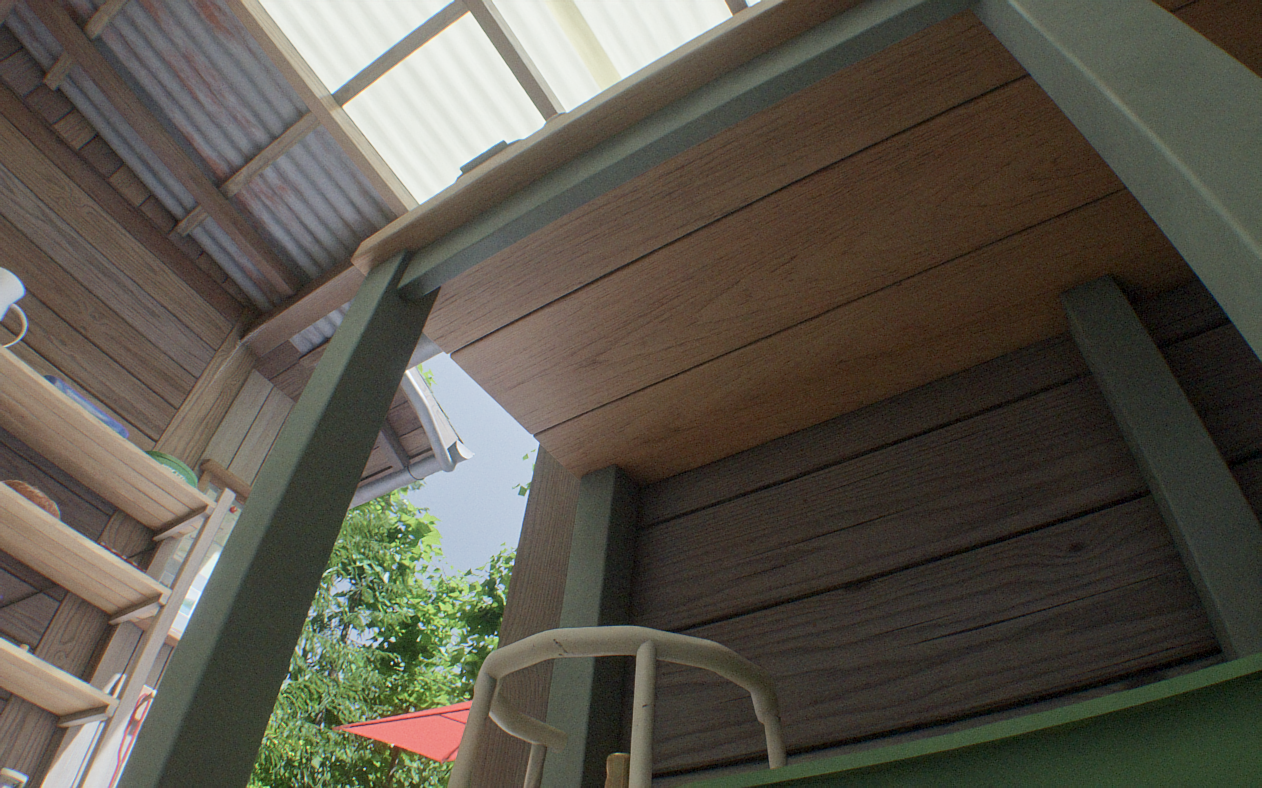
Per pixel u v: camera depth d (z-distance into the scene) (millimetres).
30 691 1585
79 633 1827
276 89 2233
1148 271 706
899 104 601
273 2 2046
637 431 892
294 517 498
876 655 656
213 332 2581
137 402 2228
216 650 412
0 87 2055
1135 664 531
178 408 2362
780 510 827
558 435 901
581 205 612
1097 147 358
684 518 898
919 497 741
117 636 1886
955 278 723
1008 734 173
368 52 2137
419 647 23106
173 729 375
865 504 771
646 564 881
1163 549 574
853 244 700
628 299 754
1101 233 678
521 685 816
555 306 762
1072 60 335
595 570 828
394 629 24897
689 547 863
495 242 639
